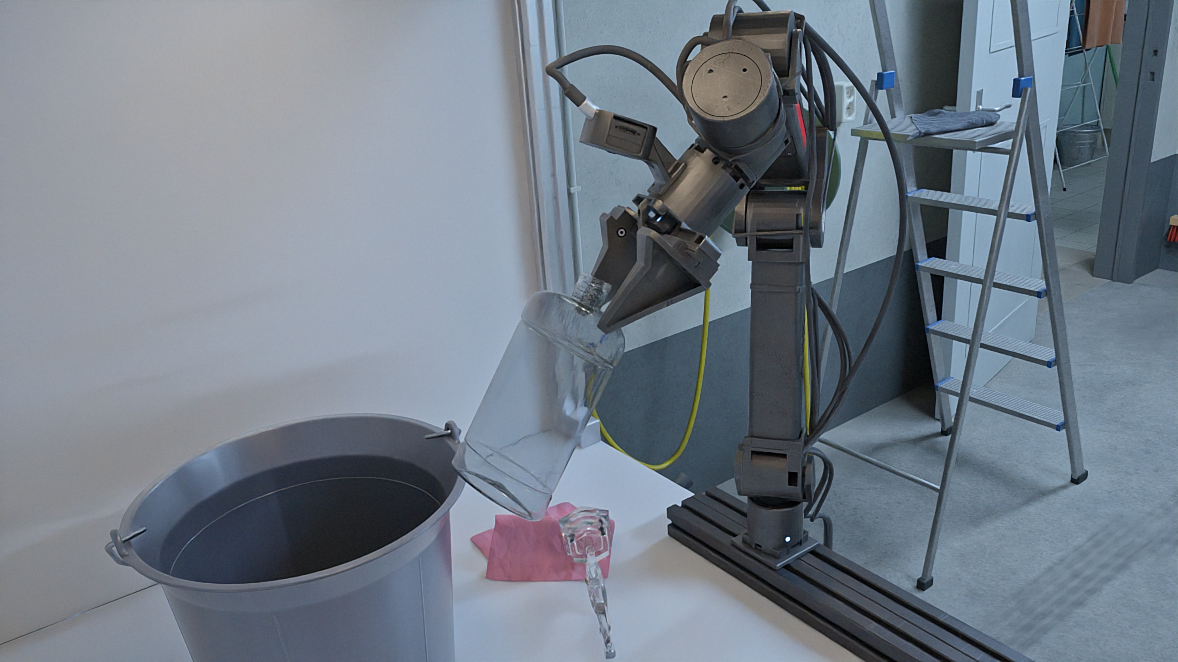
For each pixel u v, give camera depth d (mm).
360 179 1167
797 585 989
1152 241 4368
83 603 1101
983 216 3073
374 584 795
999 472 2871
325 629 786
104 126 988
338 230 1167
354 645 806
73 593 1091
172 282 1068
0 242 959
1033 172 2255
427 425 982
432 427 977
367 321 1222
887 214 3095
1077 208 5563
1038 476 2834
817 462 3007
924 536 2588
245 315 1126
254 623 773
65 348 1020
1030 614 2259
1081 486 2765
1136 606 2258
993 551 2502
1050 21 3211
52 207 978
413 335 1267
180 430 1116
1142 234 4285
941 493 2321
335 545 1044
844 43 2761
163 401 1095
